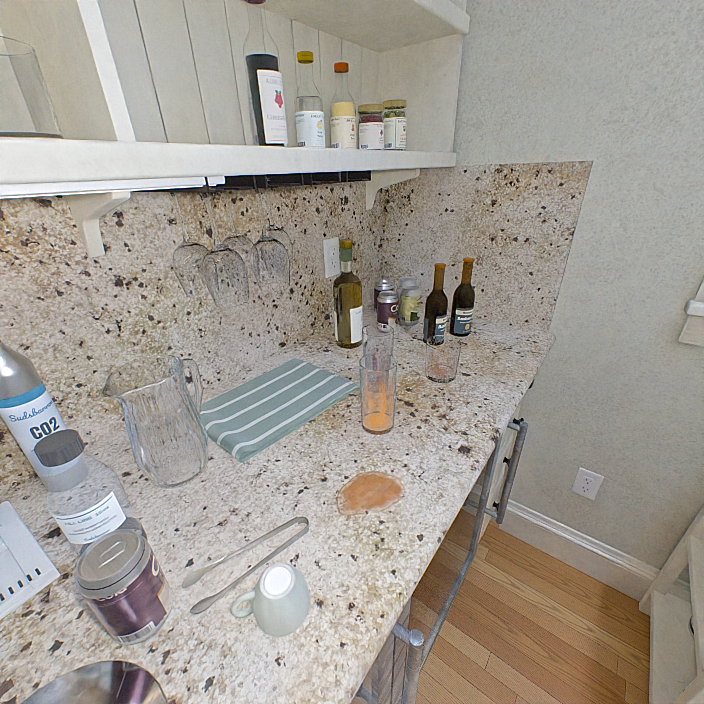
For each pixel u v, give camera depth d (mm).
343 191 1050
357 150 689
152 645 387
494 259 1080
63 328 593
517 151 953
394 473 594
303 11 747
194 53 650
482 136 990
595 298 976
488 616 1209
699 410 932
